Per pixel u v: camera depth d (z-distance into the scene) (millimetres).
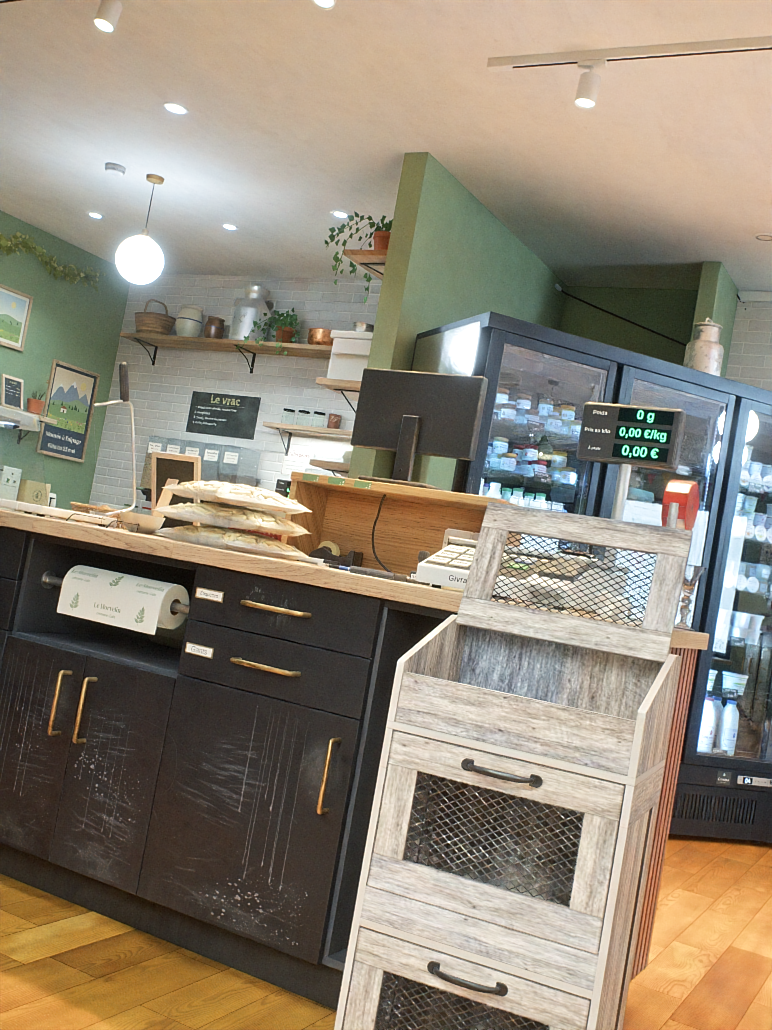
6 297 7227
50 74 4744
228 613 2503
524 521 2006
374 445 3080
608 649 1860
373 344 4881
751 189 4668
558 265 6209
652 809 1825
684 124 4165
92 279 7808
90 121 5225
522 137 4543
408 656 1787
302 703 2382
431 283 5059
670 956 3094
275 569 2431
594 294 6495
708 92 3881
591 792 1629
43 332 7554
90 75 4680
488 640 2019
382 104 4458
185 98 4749
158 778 2536
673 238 5439
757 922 3617
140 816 2547
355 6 3710
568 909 1623
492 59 3898
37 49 4508
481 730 1709
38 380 7569
